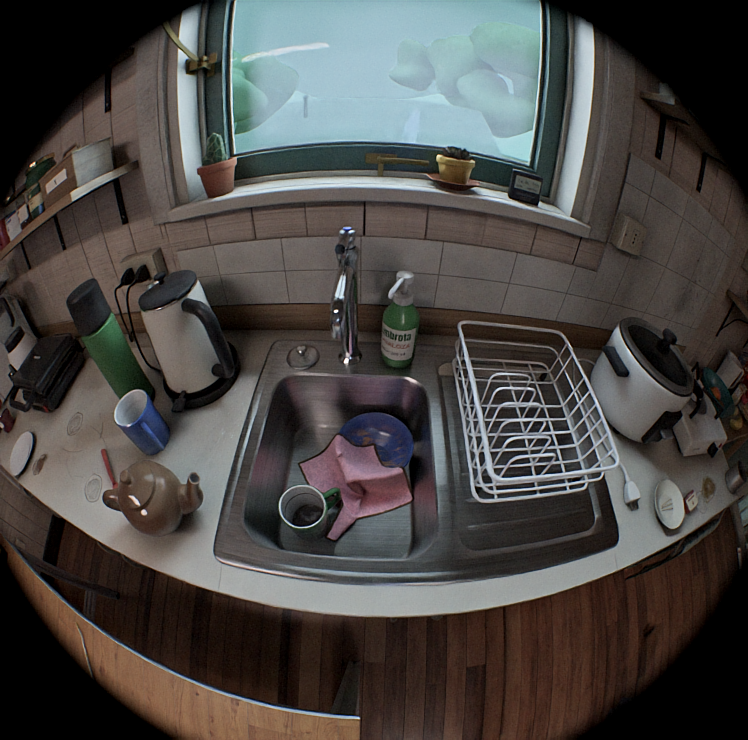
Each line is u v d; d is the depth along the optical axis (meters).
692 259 0.425
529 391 0.585
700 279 0.456
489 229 0.507
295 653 0.812
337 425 0.693
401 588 0.340
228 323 0.669
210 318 0.411
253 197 0.441
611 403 0.490
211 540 0.364
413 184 0.464
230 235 0.521
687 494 0.374
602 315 0.608
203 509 0.396
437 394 0.567
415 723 0.582
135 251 0.516
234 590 0.317
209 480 0.431
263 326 0.677
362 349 0.643
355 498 0.567
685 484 0.394
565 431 0.488
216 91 0.340
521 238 0.512
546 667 0.697
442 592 0.334
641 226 0.391
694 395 0.477
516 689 0.648
